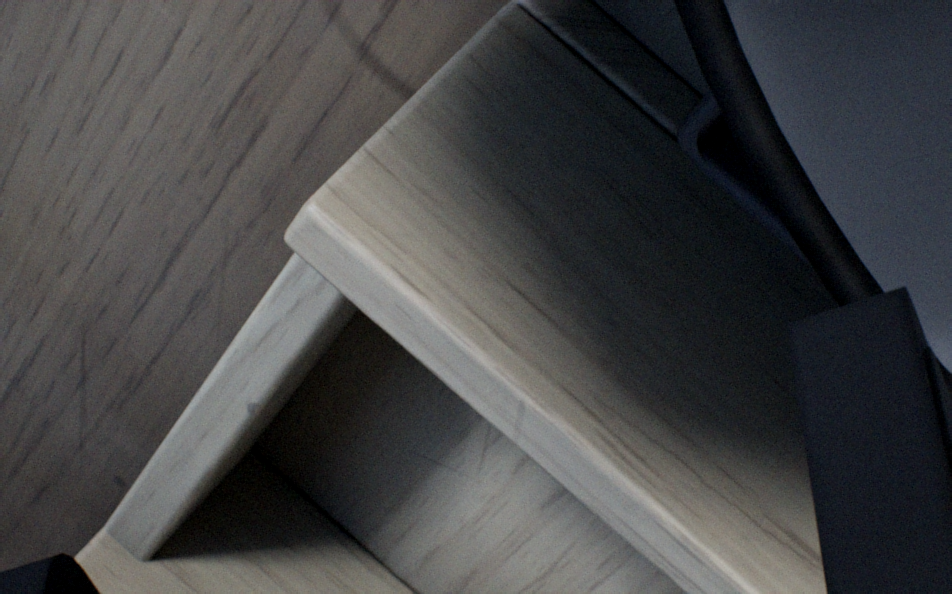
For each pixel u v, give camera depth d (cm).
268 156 47.2
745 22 12.4
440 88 37.5
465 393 36.0
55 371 56.5
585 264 37.0
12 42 49.5
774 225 34.6
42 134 50.9
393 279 35.4
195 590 49.2
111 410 56.2
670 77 39.8
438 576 50.8
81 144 50.3
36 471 59.9
